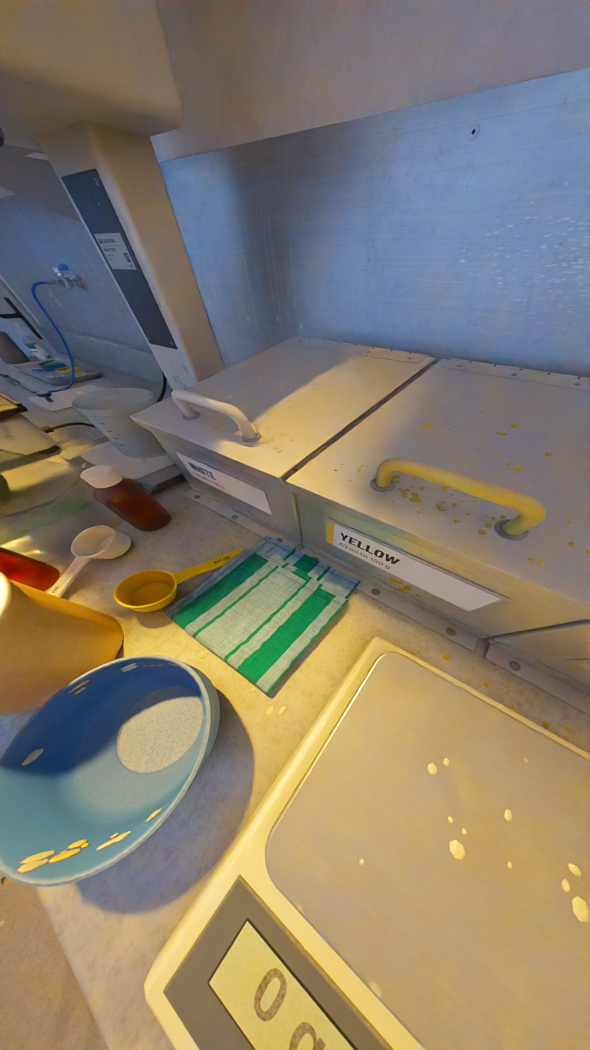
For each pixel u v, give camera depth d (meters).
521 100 0.190
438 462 0.199
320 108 0.244
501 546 0.153
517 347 0.294
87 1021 0.500
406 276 0.299
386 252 0.293
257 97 0.260
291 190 0.296
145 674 0.205
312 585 0.284
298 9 0.212
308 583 0.286
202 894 0.135
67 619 0.190
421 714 0.174
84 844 0.131
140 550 0.322
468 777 0.153
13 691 0.159
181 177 0.346
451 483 0.144
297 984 0.114
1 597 0.148
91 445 0.466
